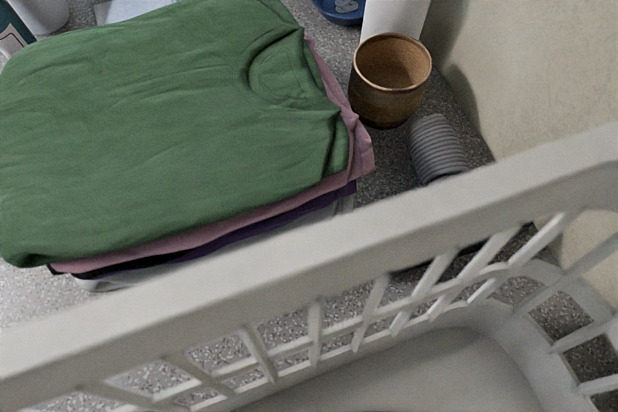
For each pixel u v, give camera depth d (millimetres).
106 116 363
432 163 434
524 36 392
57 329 164
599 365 388
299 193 355
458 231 203
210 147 347
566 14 341
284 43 410
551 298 416
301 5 606
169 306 168
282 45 408
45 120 363
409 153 492
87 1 611
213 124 358
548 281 301
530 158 198
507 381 378
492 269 293
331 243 180
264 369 288
